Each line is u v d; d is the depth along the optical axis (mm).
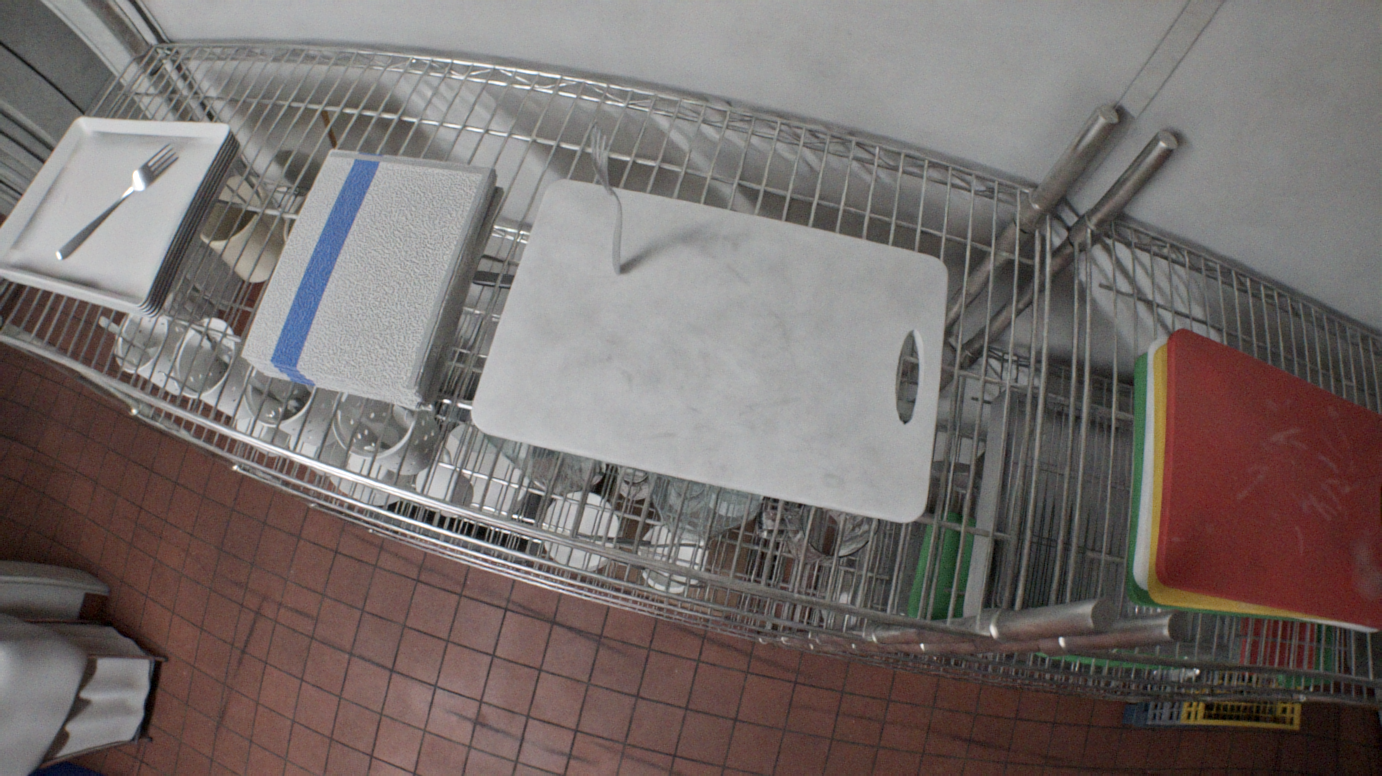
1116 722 2094
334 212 602
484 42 725
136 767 1790
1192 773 2019
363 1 680
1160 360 608
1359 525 549
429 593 2132
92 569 2010
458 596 2136
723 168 855
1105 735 2078
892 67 640
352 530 2177
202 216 619
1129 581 568
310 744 1921
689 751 2025
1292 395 593
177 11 703
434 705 2014
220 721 1899
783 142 744
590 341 605
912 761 2042
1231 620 829
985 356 639
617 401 589
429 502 566
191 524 2123
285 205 651
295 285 576
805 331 621
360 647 2053
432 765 1947
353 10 696
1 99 1209
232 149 637
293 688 1980
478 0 664
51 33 1275
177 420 2244
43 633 1482
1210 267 753
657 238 643
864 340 621
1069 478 633
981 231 839
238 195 740
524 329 605
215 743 1868
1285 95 485
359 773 1909
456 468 939
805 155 796
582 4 650
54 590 1731
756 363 608
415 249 593
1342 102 464
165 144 634
